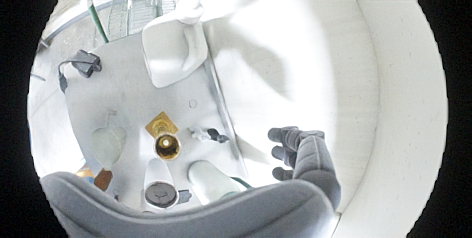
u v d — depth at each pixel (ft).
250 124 1.326
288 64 0.758
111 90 0.774
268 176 1.423
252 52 0.948
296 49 0.668
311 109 0.744
